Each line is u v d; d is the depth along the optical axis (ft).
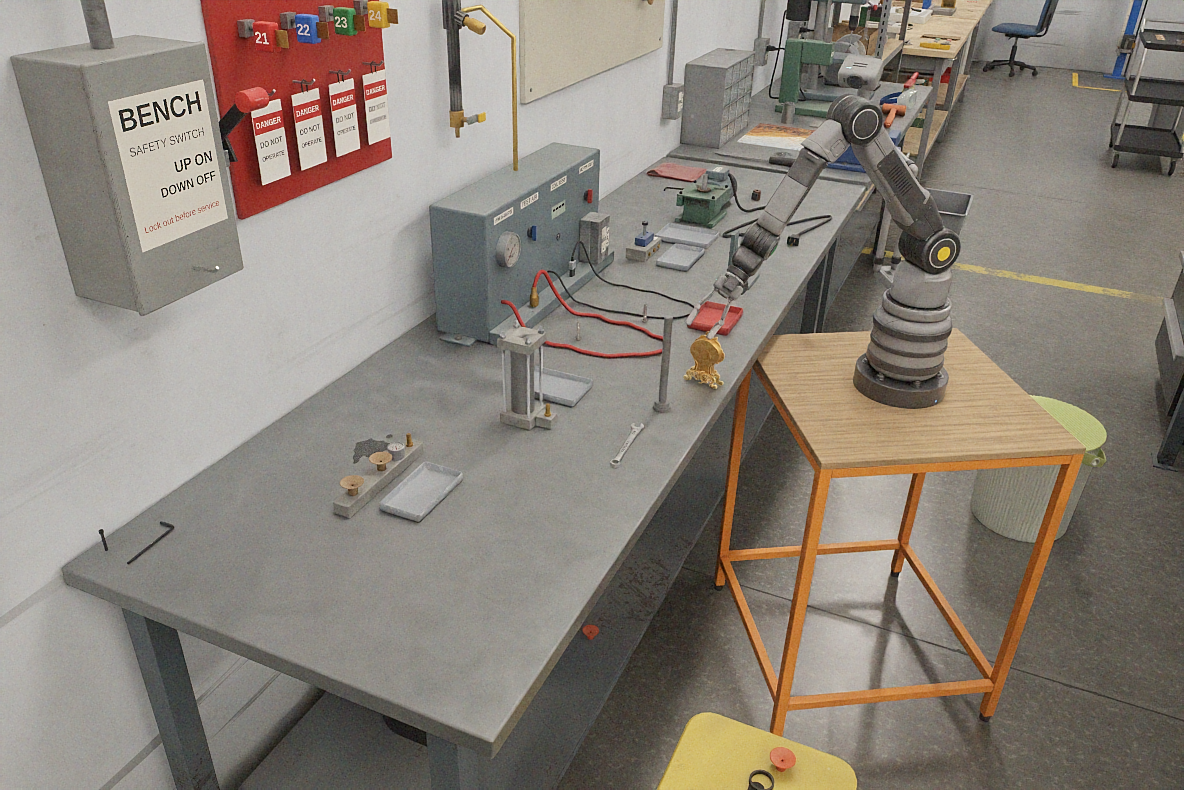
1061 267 16.645
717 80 11.372
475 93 7.207
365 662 4.139
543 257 7.394
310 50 5.396
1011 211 19.321
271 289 5.612
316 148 5.518
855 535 9.794
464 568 4.704
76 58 3.833
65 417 4.496
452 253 6.640
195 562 4.686
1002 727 7.648
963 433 6.450
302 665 4.120
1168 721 7.751
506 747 6.445
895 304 6.549
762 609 8.780
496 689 4.026
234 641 4.258
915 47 18.910
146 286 4.216
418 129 6.624
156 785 5.683
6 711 4.570
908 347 6.568
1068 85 31.062
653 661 8.171
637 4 9.556
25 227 4.087
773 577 9.179
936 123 22.423
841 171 11.041
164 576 4.590
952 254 6.344
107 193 3.976
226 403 5.482
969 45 27.545
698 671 8.084
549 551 4.838
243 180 5.149
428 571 4.676
